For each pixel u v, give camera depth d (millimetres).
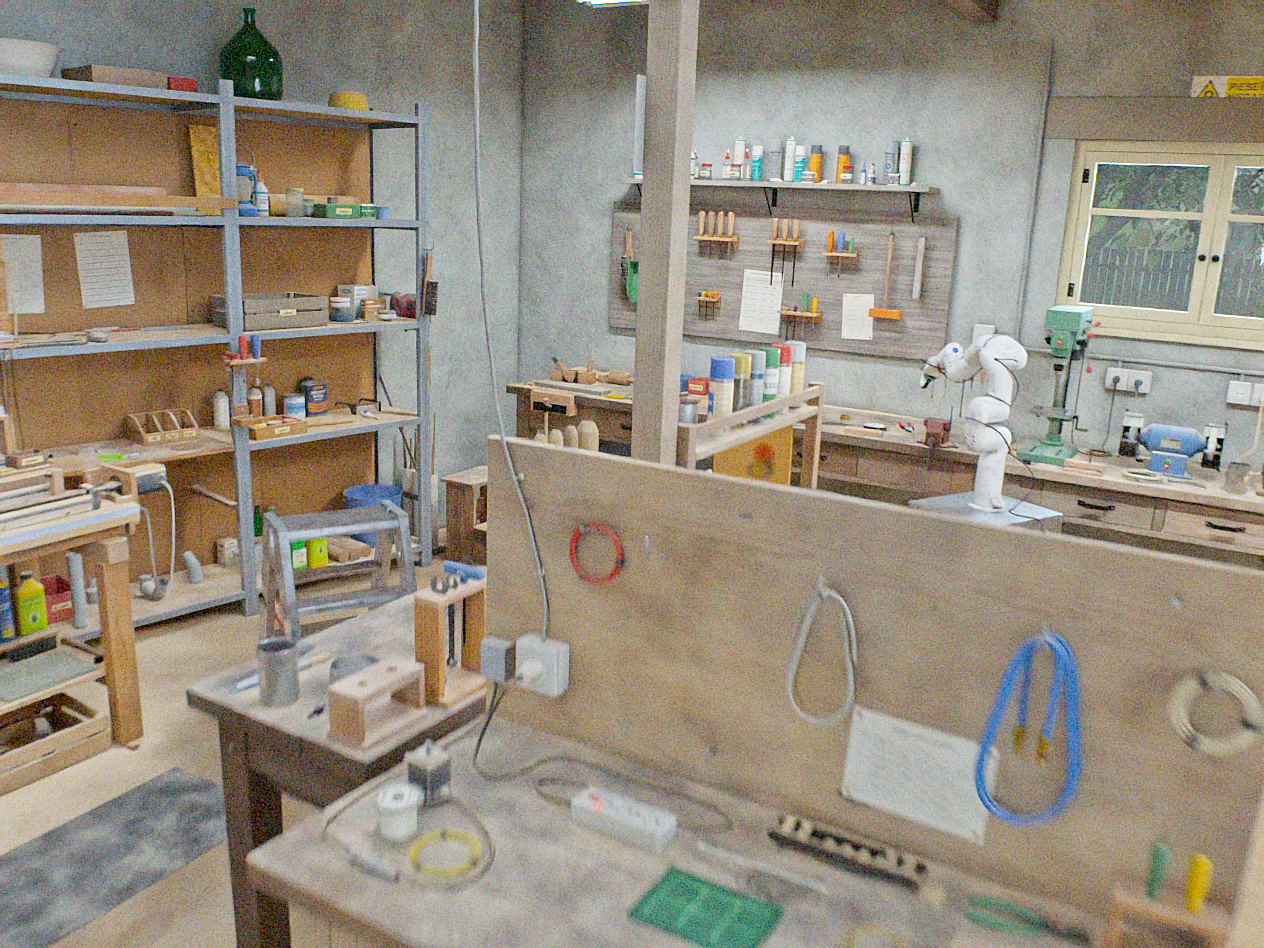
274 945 2120
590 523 1693
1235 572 1225
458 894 1395
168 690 3776
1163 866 1249
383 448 5408
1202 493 3795
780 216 4992
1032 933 1347
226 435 4457
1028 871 1432
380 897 1381
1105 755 1347
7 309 3501
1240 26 3903
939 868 1493
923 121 4590
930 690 1456
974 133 4490
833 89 4768
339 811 1563
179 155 4271
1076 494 4061
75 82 3530
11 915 2538
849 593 1491
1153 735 1311
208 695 1943
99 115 3999
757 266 5104
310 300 4470
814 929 1354
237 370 4216
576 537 1711
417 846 1484
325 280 4918
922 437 4437
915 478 4348
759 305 5139
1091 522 4054
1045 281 4461
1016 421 4641
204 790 3140
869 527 1456
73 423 4159
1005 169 4454
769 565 1549
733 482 1553
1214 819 1291
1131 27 4096
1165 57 4056
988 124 4453
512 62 5548
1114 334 4333
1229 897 1299
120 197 3712
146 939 2491
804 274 4988
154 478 3461
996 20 4351
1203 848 1304
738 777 1652
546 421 5128
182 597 4344
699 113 5133
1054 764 1385
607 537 1692
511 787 1664
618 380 5419
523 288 5891
